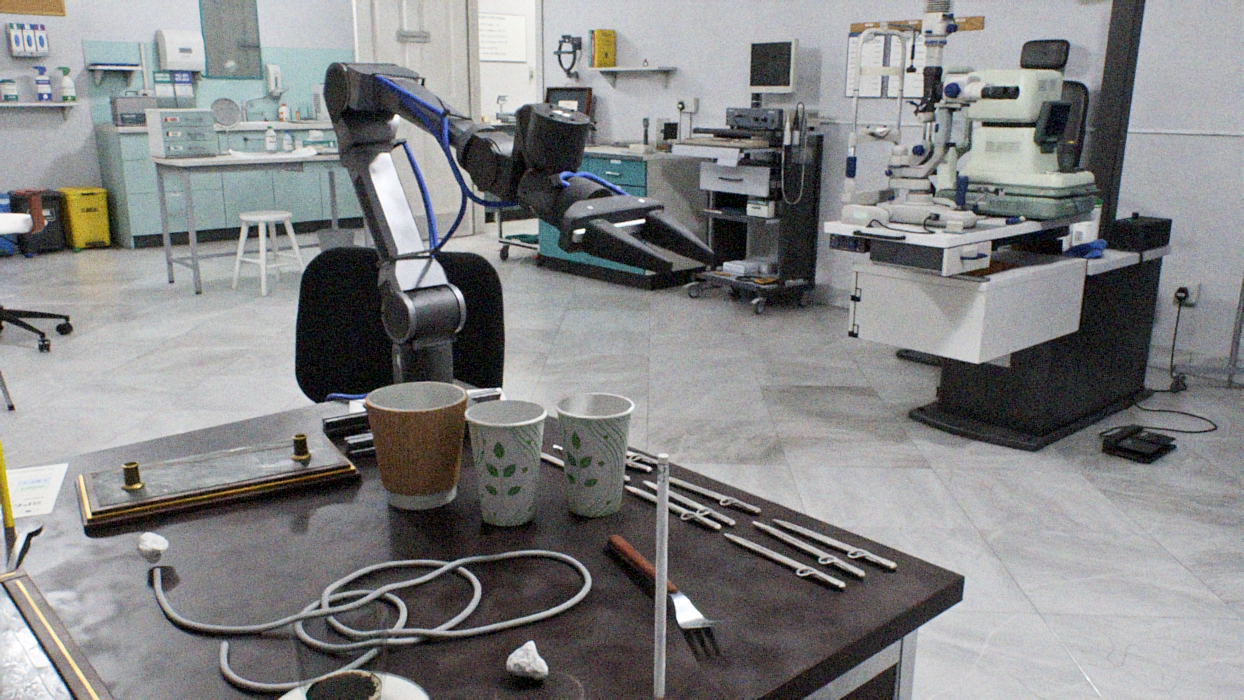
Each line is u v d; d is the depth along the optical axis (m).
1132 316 3.726
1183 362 4.282
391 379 2.181
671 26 6.178
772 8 5.589
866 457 3.287
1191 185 4.161
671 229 0.975
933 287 3.068
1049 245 3.531
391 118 1.251
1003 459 3.276
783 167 5.266
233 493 1.035
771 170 5.668
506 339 4.812
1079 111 4.314
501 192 1.038
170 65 7.698
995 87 2.724
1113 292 3.568
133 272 6.496
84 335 4.850
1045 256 3.411
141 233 7.407
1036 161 3.094
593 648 0.770
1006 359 3.446
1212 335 4.195
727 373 4.252
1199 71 4.071
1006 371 3.454
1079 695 2.004
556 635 0.788
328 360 2.192
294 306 5.515
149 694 0.711
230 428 1.263
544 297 5.785
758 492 2.996
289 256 6.020
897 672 0.896
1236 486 3.067
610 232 0.913
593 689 0.717
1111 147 3.730
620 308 5.505
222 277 6.343
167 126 5.763
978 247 2.829
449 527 0.980
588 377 4.184
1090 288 3.433
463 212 1.139
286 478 1.064
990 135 3.156
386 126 1.244
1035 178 3.040
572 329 5.019
